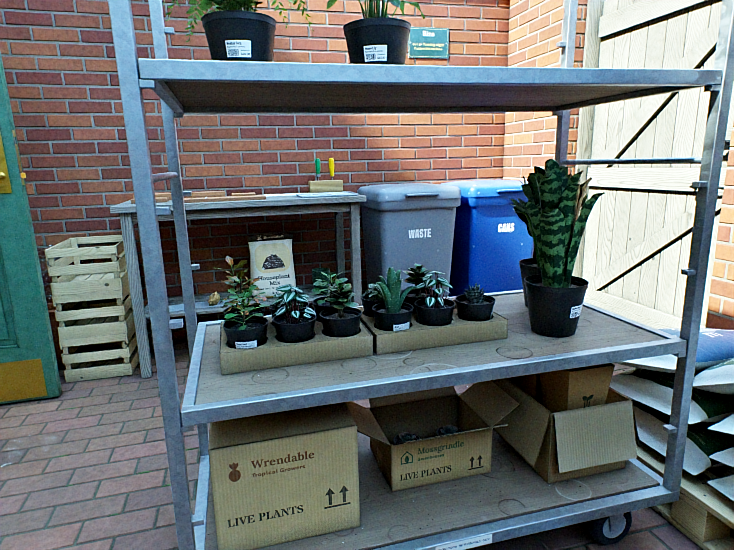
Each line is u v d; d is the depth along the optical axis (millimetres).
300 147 2928
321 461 1102
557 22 2662
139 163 798
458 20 3010
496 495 1259
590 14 2616
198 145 2783
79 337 2415
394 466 1267
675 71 1018
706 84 1045
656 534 1372
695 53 2118
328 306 1228
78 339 2417
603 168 2675
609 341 1202
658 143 2353
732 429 1254
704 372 1400
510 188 2715
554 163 1204
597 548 1326
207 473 1394
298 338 1115
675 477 1261
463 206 2801
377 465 1395
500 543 1349
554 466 1290
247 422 1130
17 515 1520
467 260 2840
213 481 1046
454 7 2988
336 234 2974
